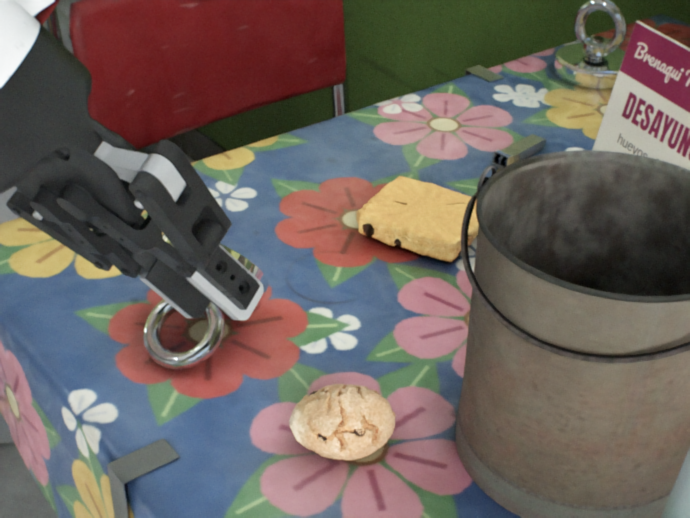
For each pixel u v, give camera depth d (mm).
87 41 1042
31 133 421
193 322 670
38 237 748
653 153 668
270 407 605
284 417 598
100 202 457
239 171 833
